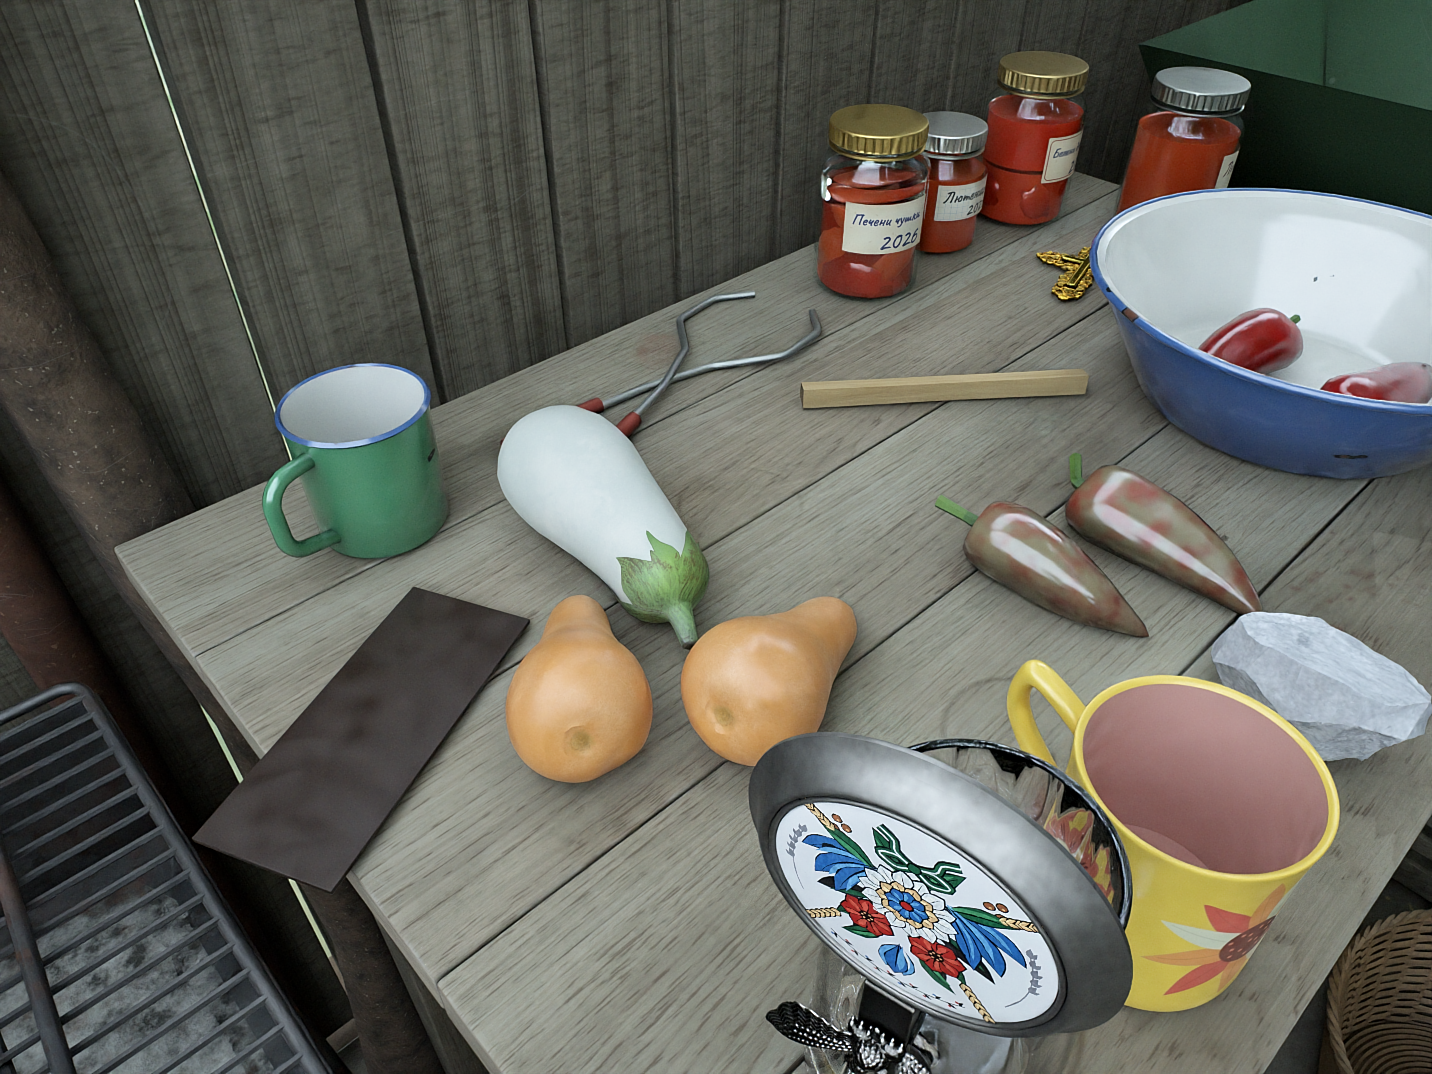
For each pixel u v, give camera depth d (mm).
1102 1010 206
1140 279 763
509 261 797
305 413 593
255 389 705
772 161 943
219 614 567
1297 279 785
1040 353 773
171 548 609
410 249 746
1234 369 586
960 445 684
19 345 544
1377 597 573
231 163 624
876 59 974
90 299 607
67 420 577
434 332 783
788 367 760
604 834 460
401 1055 1021
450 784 481
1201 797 420
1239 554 601
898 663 537
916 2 973
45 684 664
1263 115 990
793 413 714
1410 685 444
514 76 725
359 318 733
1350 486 649
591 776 458
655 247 895
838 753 206
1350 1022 1124
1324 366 752
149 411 662
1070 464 634
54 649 648
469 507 637
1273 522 623
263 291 676
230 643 550
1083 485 597
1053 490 647
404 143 693
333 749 488
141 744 731
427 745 489
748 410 717
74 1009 425
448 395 820
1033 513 569
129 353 637
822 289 853
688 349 763
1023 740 435
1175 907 349
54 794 574
